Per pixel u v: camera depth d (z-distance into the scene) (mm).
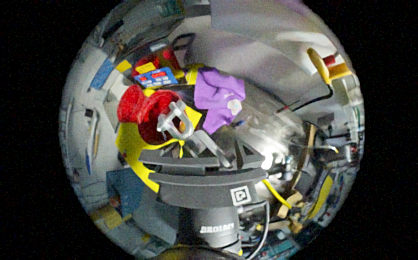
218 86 305
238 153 113
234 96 305
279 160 269
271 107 309
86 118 246
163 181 55
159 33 110
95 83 231
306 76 145
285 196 223
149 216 923
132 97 301
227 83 308
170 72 247
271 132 291
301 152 264
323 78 57
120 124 335
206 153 291
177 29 137
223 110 302
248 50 211
